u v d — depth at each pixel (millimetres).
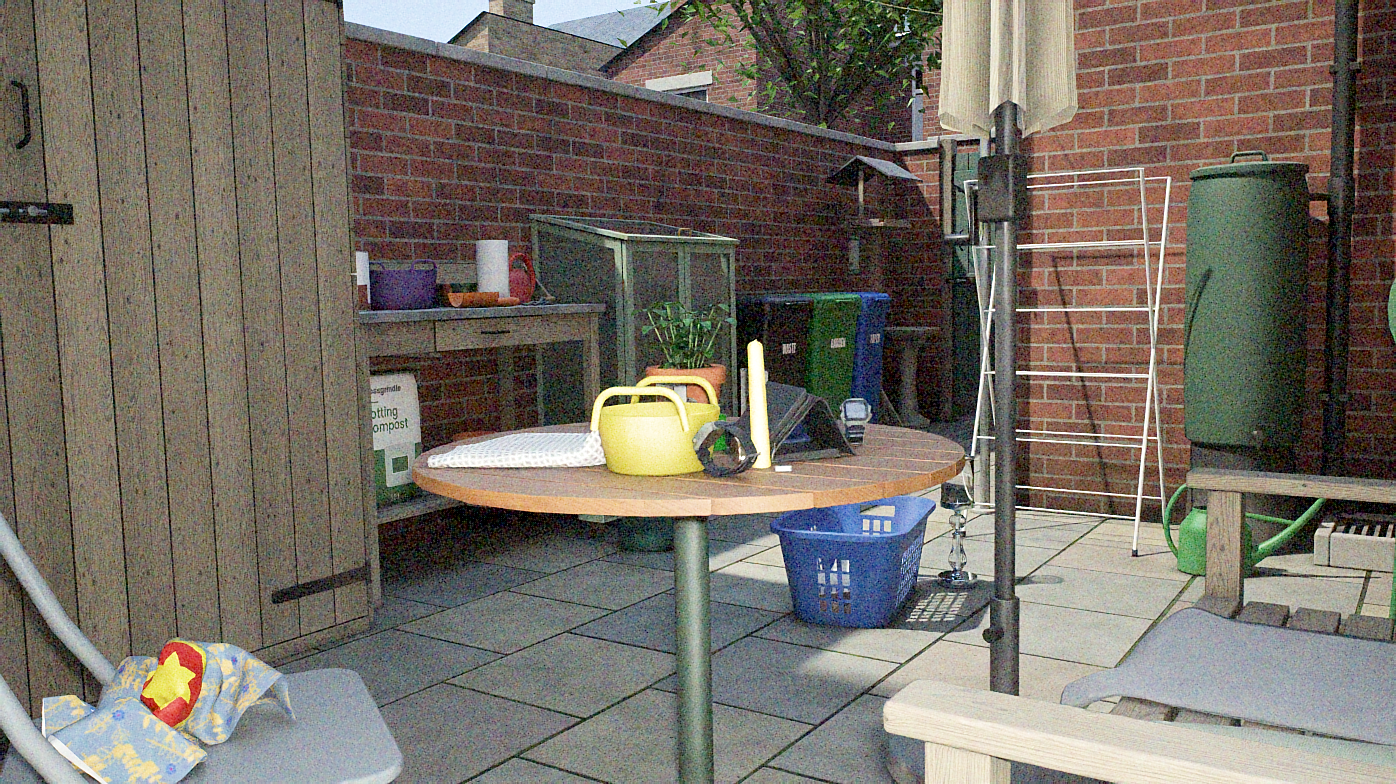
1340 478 1676
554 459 1337
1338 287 3745
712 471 1259
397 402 3543
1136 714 1284
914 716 811
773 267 6186
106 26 2451
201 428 2669
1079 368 4360
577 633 3041
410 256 4035
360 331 3245
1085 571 3562
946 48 1982
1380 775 685
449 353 4208
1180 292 4129
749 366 1301
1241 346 3650
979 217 2035
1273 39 3888
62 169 2384
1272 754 718
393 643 2984
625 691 2592
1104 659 2738
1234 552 1734
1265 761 708
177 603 2633
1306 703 1245
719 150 5696
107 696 1218
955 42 1951
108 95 2460
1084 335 4338
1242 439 3680
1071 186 4316
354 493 3050
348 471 3031
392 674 2741
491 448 1385
